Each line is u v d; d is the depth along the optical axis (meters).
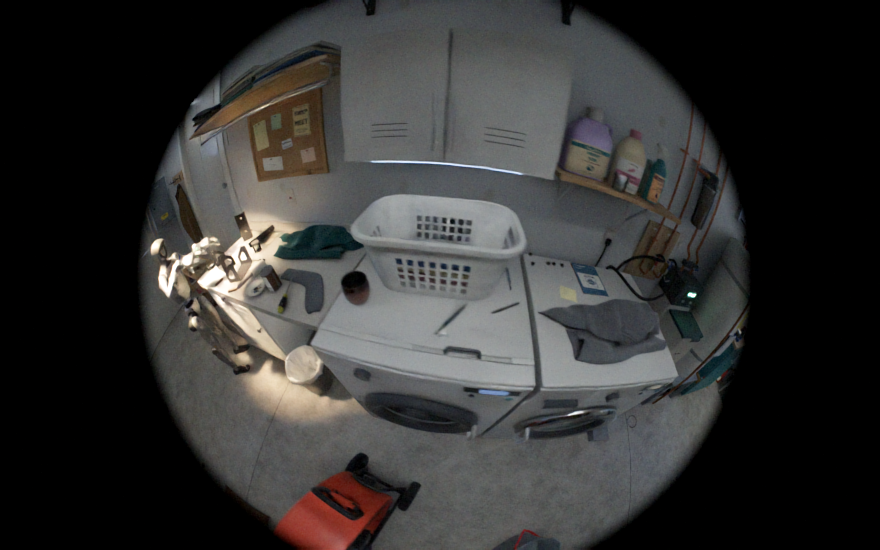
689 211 0.697
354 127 0.553
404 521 0.734
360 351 0.601
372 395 0.767
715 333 0.654
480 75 0.418
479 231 0.887
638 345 0.579
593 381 0.537
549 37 0.426
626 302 0.666
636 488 0.650
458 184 0.955
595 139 0.550
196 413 0.798
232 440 0.815
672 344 0.816
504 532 0.666
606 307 0.666
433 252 0.617
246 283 0.873
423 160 0.612
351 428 1.174
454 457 1.091
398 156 0.611
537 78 0.391
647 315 0.617
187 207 1.137
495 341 0.655
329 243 1.068
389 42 0.361
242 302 0.789
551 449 1.091
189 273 1.465
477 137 0.542
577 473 0.917
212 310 1.075
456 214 0.860
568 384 0.538
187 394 0.870
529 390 0.559
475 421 0.781
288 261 1.023
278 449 0.923
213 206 1.245
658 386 0.529
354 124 0.546
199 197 1.186
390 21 0.451
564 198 0.898
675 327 0.819
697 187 0.586
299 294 0.853
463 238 0.912
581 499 0.752
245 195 1.104
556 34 0.405
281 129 0.796
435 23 0.461
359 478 0.613
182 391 0.855
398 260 0.800
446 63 0.405
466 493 0.903
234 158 0.903
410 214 0.879
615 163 0.608
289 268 0.967
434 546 0.601
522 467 1.018
